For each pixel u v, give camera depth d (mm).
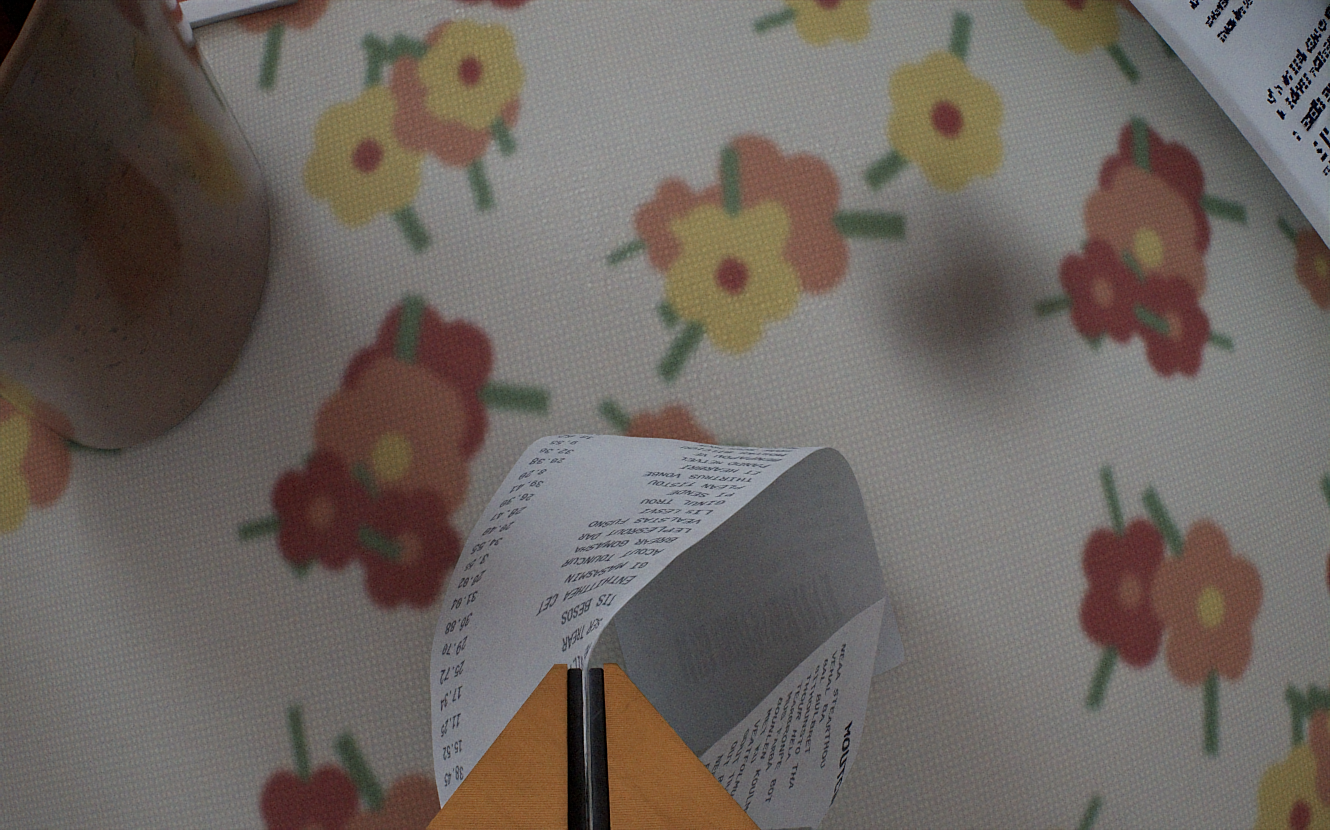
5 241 146
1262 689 244
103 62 150
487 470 244
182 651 231
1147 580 247
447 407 246
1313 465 257
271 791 225
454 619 195
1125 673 243
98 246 169
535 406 247
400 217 254
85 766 223
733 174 261
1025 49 275
